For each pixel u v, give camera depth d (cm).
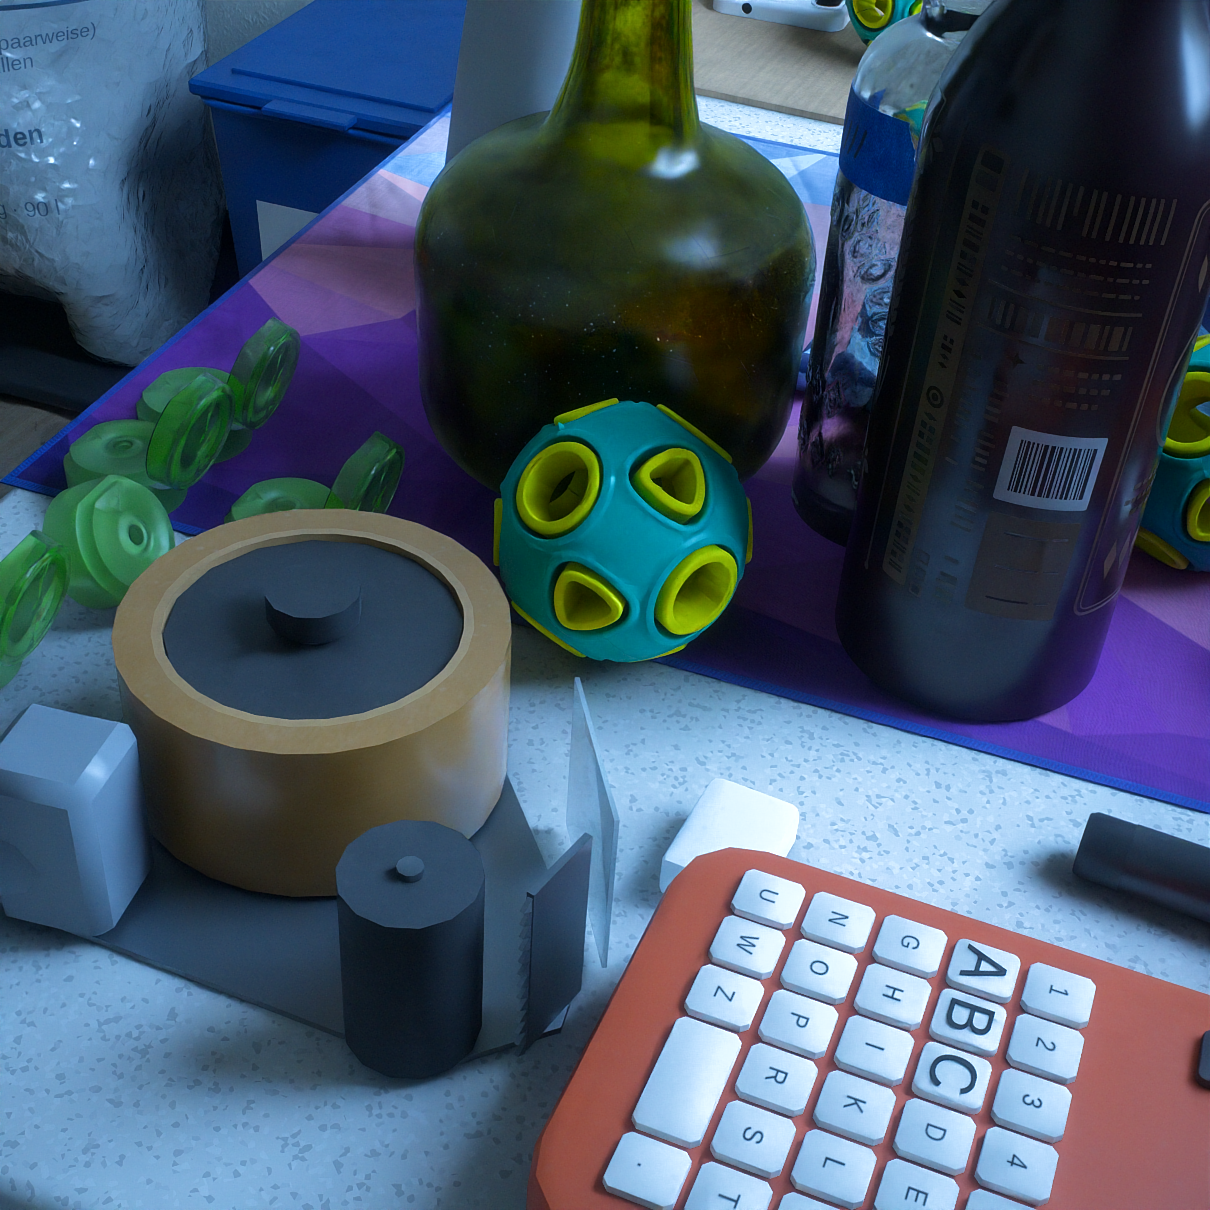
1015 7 40.5
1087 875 44.6
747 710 49.9
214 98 169.5
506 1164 37.5
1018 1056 34.7
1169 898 43.8
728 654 51.8
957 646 48.3
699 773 47.7
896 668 49.8
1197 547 53.5
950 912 38.1
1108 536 46.5
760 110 86.2
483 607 44.6
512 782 47.0
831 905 37.6
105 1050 39.3
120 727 40.3
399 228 73.1
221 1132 37.8
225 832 41.8
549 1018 40.2
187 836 42.7
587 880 38.8
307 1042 39.8
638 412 48.3
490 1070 39.5
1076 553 46.3
